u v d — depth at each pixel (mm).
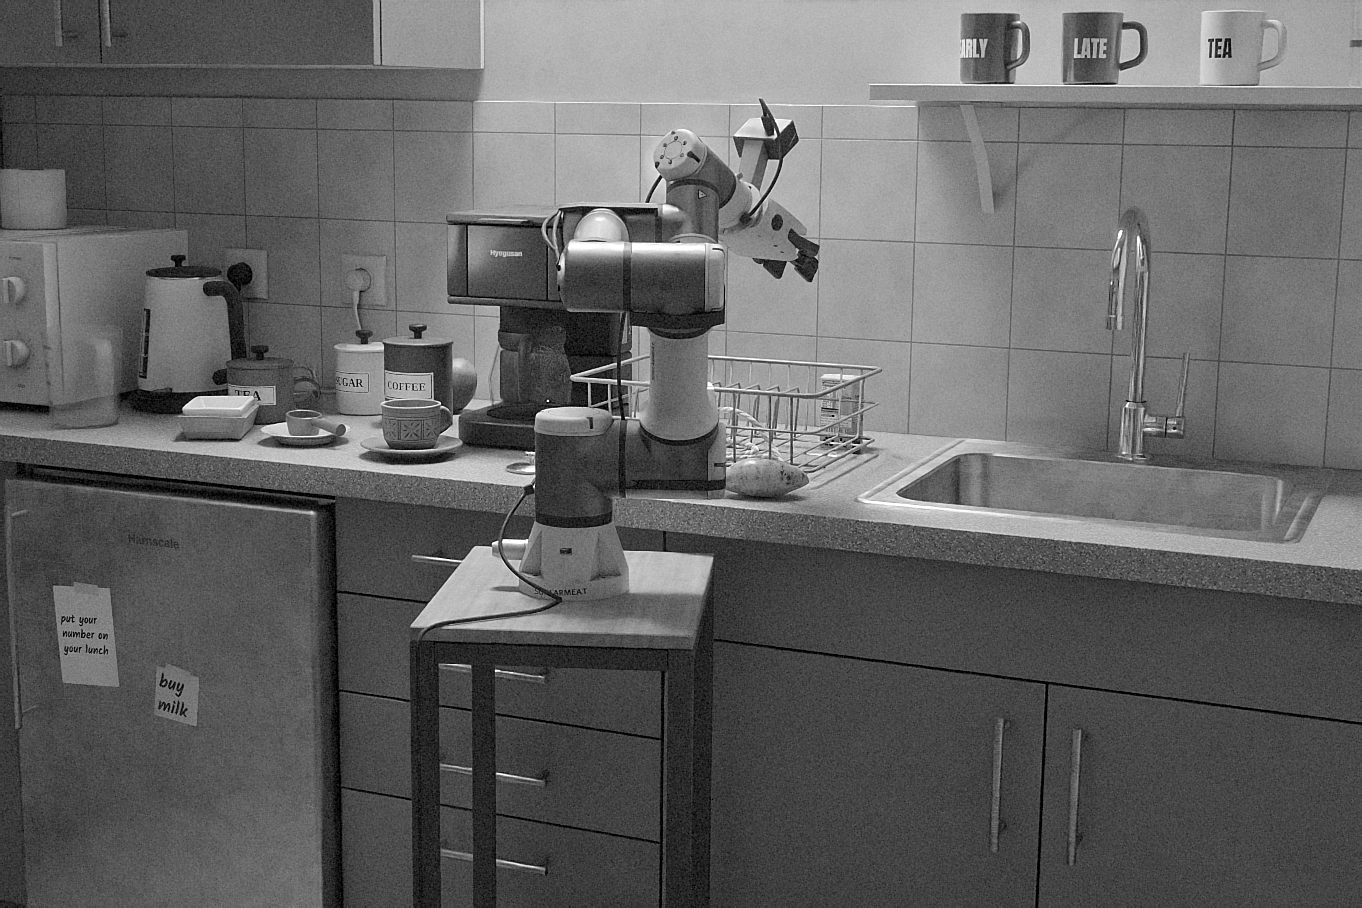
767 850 2490
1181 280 2729
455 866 2688
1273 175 2658
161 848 2844
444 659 2071
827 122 2900
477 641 2063
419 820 2068
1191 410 2752
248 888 2790
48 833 2928
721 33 2953
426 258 3214
